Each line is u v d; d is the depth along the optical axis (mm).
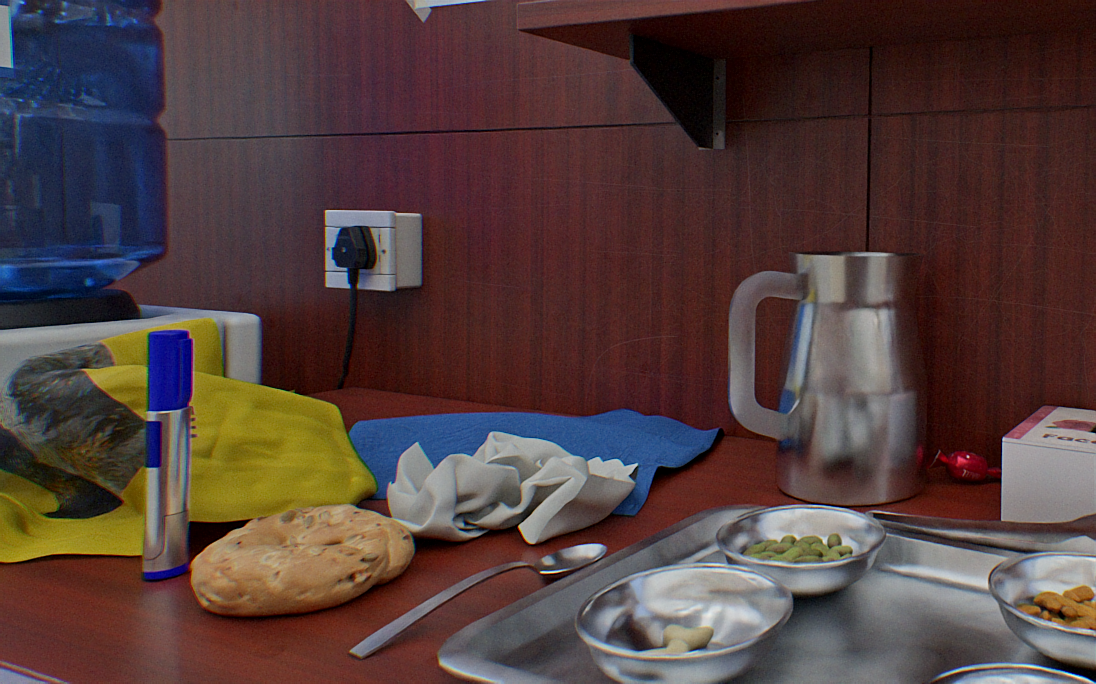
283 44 1057
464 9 932
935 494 634
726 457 724
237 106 1097
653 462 683
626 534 545
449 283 954
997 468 672
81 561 511
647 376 843
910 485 620
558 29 690
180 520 486
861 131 739
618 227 854
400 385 990
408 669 386
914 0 579
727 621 408
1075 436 569
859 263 601
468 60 932
